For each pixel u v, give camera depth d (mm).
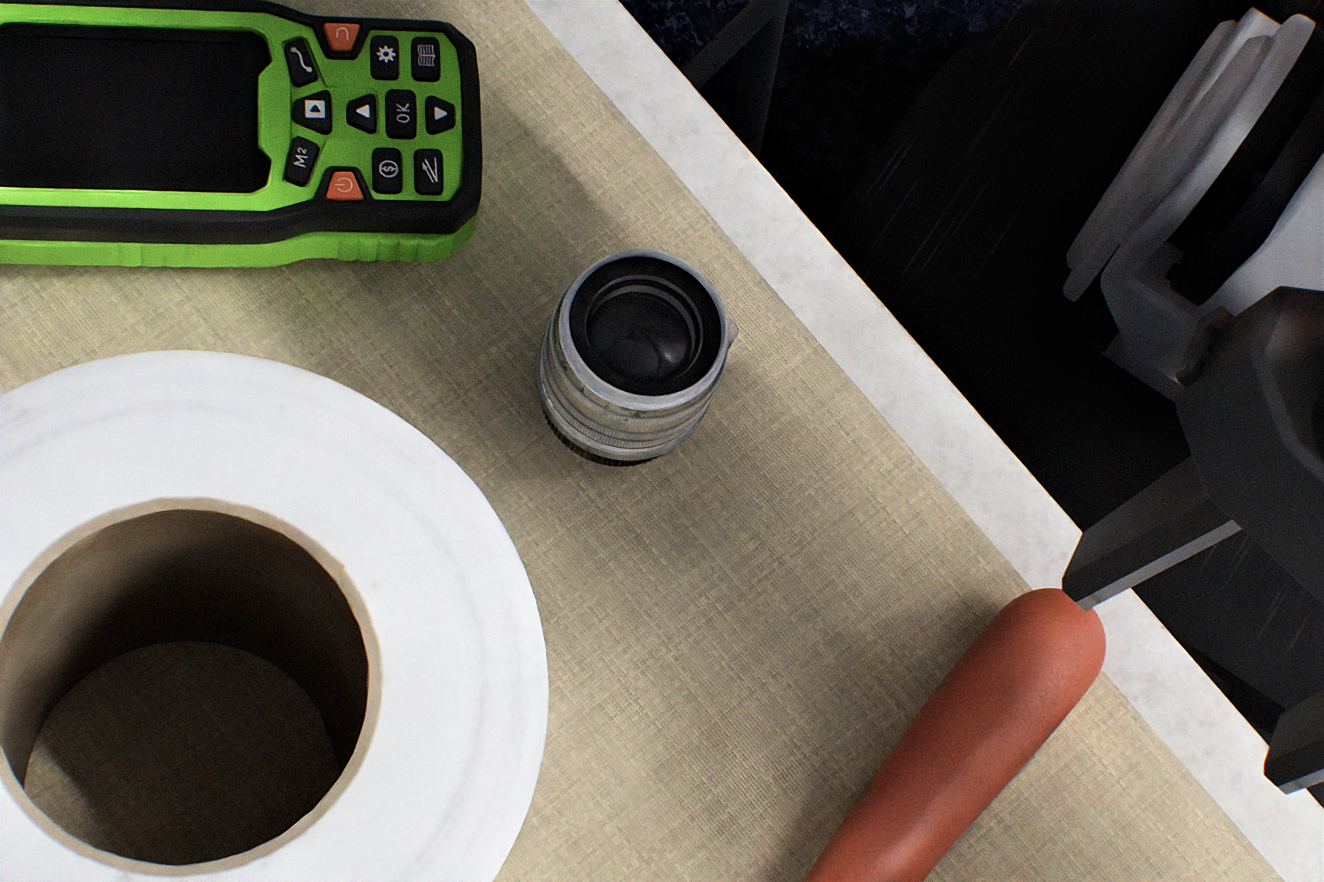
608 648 646
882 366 691
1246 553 1467
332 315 665
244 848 610
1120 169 1450
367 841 508
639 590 653
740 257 693
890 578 667
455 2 705
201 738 618
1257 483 490
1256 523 496
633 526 659
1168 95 1476
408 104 652
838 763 647
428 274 674
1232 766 668
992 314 1492
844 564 666
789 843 637
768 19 1475
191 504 527
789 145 1703
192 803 612
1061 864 648
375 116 649
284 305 663
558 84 702
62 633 565
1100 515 1458
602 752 636
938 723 632
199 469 529
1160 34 1587
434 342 667
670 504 664
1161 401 1493
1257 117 997
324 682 595
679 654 649
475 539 536
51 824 498
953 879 641
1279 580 1465
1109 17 1584
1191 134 1022
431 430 658
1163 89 1572
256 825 613
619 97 706
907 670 659
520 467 659
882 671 658
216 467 530
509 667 528
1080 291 1383
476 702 523
